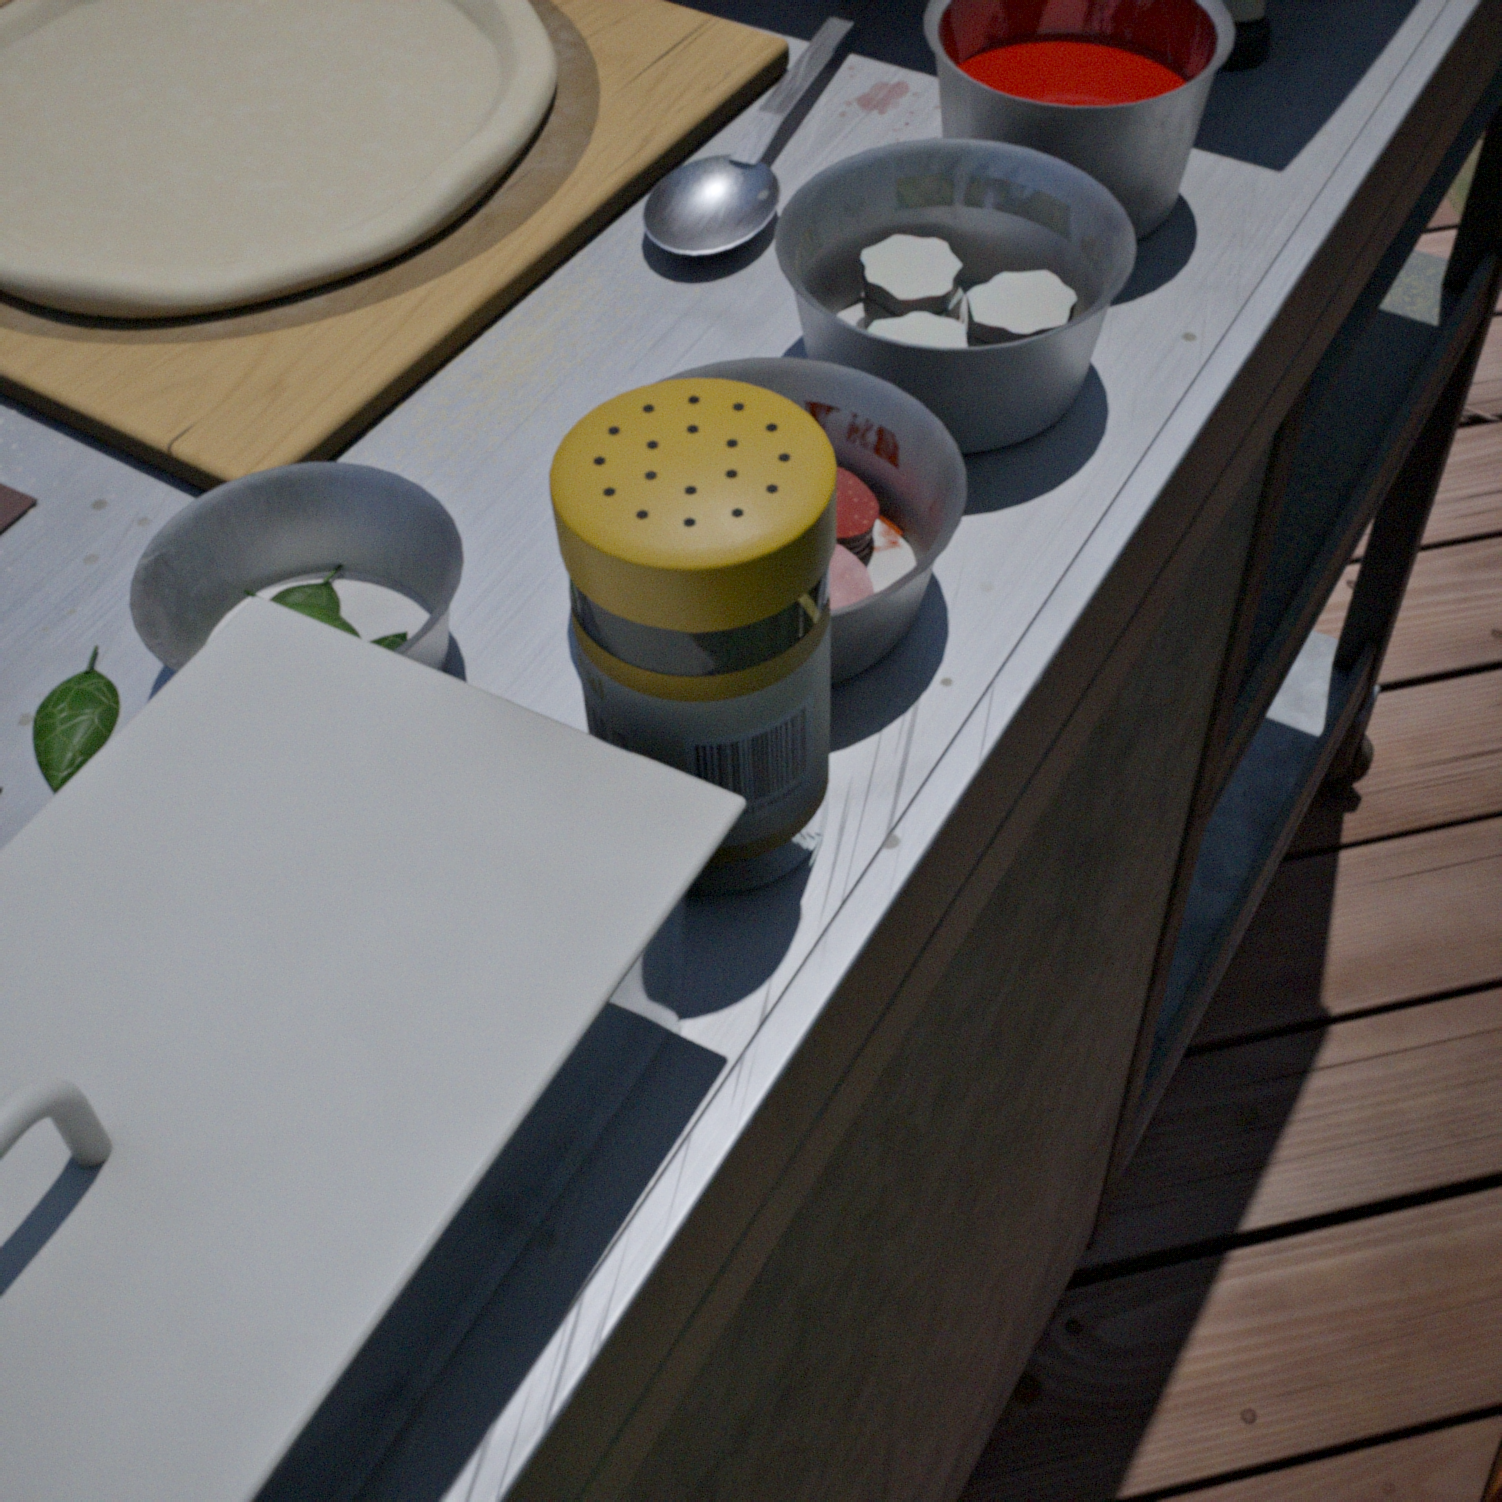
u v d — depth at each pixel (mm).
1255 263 725
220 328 692
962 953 620
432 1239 390
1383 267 898
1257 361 632
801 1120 482
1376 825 1664
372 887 447
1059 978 800
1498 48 846
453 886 447
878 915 480
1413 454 1414
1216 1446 1321
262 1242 390
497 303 709
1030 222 690
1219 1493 1300
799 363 622
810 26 844
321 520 612
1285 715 1561
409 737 477
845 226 688
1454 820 1667
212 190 741
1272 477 786
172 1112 410
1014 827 572
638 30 818
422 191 718
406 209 714
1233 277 719
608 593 457
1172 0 730
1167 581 637
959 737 517
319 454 657
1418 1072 1505
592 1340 411
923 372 623
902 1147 650
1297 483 1185
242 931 440
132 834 459
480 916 441
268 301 702
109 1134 407
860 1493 845
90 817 463
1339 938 1589
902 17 847
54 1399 370
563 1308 463
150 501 654
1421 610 1828
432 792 465
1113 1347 1369
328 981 431
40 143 765
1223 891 1449
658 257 736
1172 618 723
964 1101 717
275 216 728
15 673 604
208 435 654
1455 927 1593
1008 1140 840
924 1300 804
